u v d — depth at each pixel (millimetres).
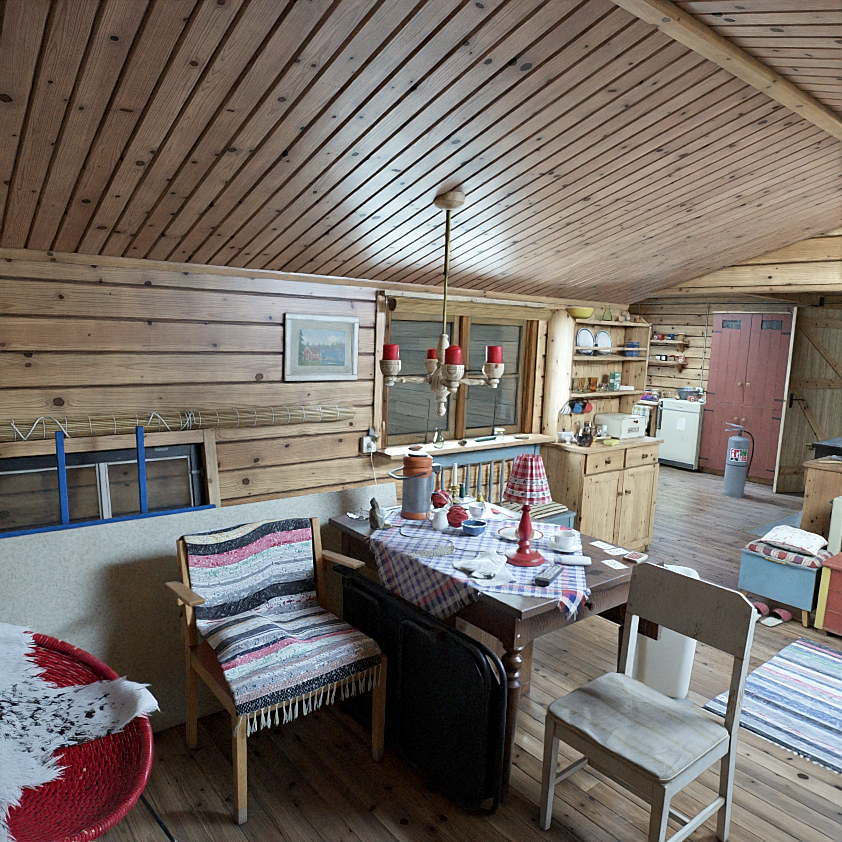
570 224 2977
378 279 3382
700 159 2467
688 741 1807
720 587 1934
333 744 2424
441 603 2232
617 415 4688
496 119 1977
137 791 1607
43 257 2436
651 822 1705
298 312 3153
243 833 1973
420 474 2786
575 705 1976
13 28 1326
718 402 7504
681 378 8471
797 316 6514
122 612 2385
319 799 2131
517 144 2164
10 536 2187
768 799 2190
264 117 1791
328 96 1738
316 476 3347
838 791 2234
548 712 1955
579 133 2135
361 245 2868
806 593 3546
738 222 3268
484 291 3882
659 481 7190
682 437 7802
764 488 7018
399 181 2302
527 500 2267
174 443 2707
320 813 2068
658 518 5690
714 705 2759
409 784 2221
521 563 2313
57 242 2378
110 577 2365
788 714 2701
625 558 2419
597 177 2500
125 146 1847
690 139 2283
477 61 1683
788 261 3809
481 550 2458
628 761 1729
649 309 8755
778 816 2110
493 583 2144
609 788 2232
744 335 7213
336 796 2149
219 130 1821
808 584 3536
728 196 2888
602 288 4228
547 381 4319
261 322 3044
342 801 2127
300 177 2167
